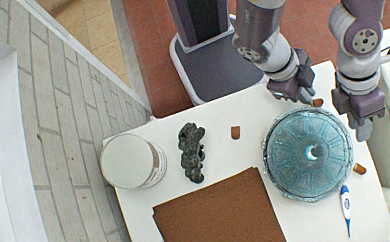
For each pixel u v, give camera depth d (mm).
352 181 574
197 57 1320
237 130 608
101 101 830
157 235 592
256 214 561
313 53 1527
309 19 1574
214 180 607
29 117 436
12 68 436
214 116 636
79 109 657
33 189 384
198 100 1276
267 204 563
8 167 397
